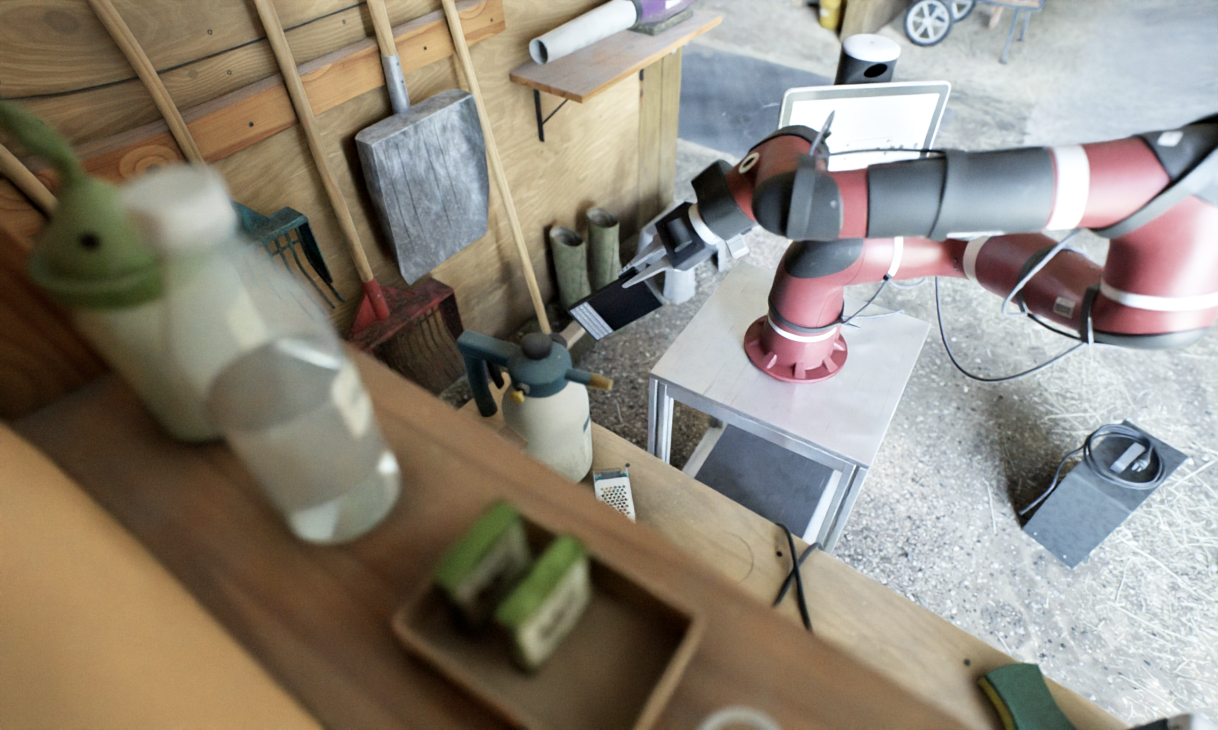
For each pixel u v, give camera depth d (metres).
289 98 1.356
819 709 0.373
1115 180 0.650
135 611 0.153
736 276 1.537
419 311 1.800
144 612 0.163
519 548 0.396
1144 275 0.688
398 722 0.370
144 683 0.099
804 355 1.290
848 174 0.732
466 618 0.375
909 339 1.384
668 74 2.607
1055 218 0.684
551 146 2.204
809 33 4.585
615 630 0.402
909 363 1.336
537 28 1.925
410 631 0.393
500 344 0.880
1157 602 1.749
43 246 0.403
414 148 1.644
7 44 1.067
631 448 1.045
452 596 0.355
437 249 1.836
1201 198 0.634
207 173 0.299
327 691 0.381
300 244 1.590
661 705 0.367
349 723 0.369
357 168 1.630
